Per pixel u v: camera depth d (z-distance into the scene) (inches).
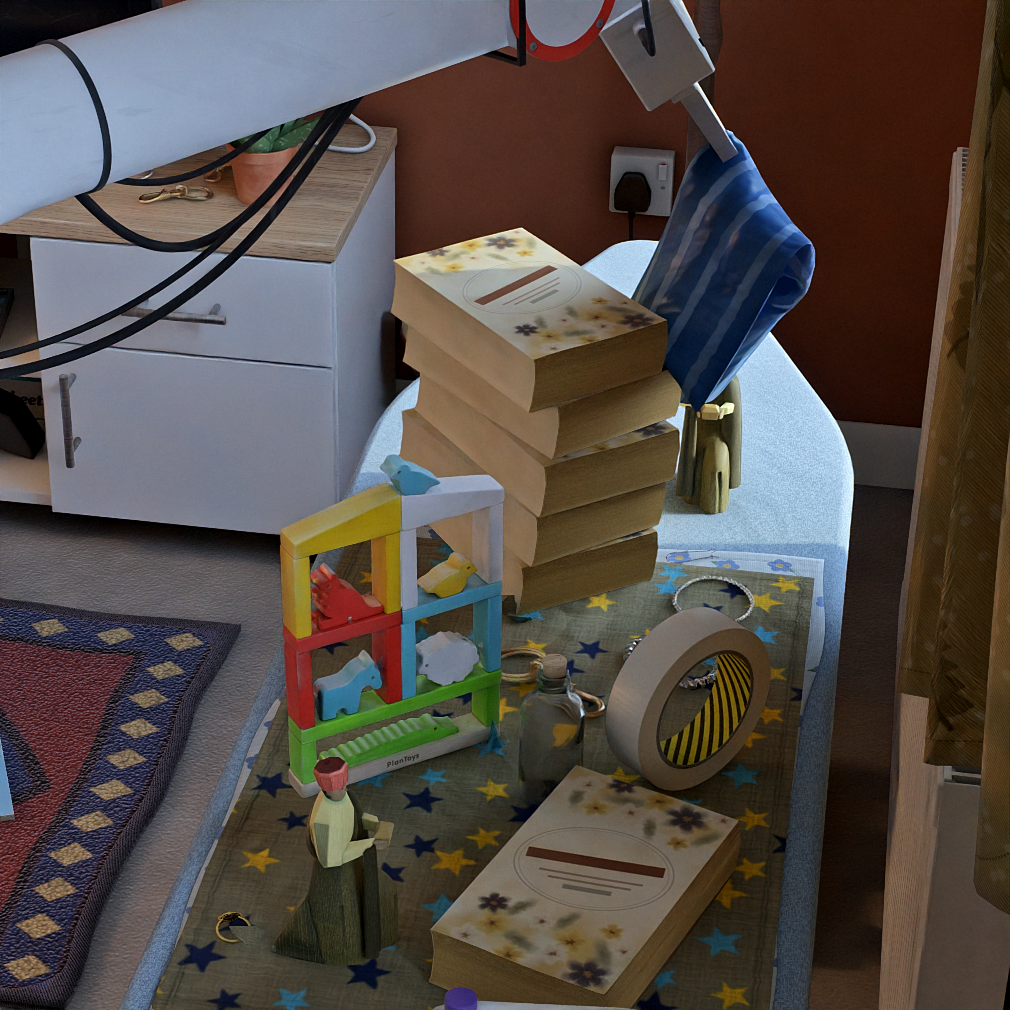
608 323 66.04
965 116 133.05
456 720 63.33
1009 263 55.38
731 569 70.58
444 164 139.31
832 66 132.86
